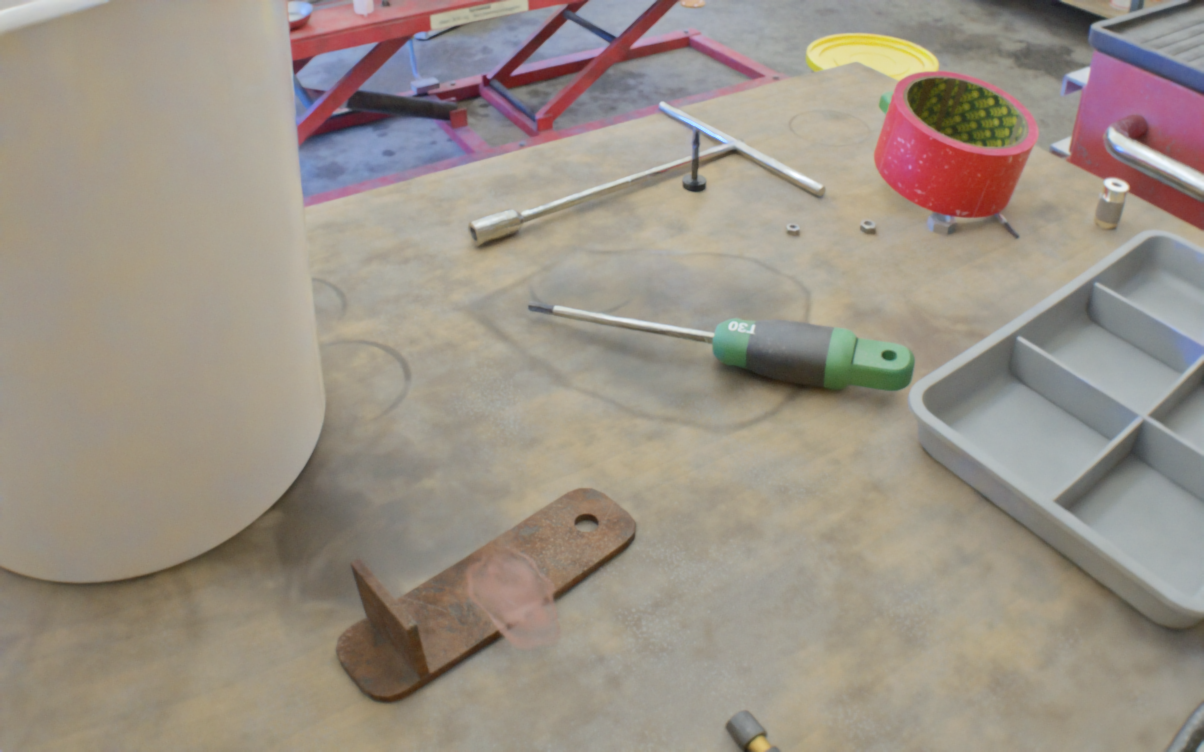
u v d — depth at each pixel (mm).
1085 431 424
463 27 3565
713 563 375
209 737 297
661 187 664
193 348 334
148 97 283
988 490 387
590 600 360
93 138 272
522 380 485
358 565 329
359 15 2190
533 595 357
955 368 435
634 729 306
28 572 353
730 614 351
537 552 377
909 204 633
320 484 418
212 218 324
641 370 488
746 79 3046
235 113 324
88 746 288
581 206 643
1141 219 601
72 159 270
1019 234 593
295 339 401
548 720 310
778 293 547
